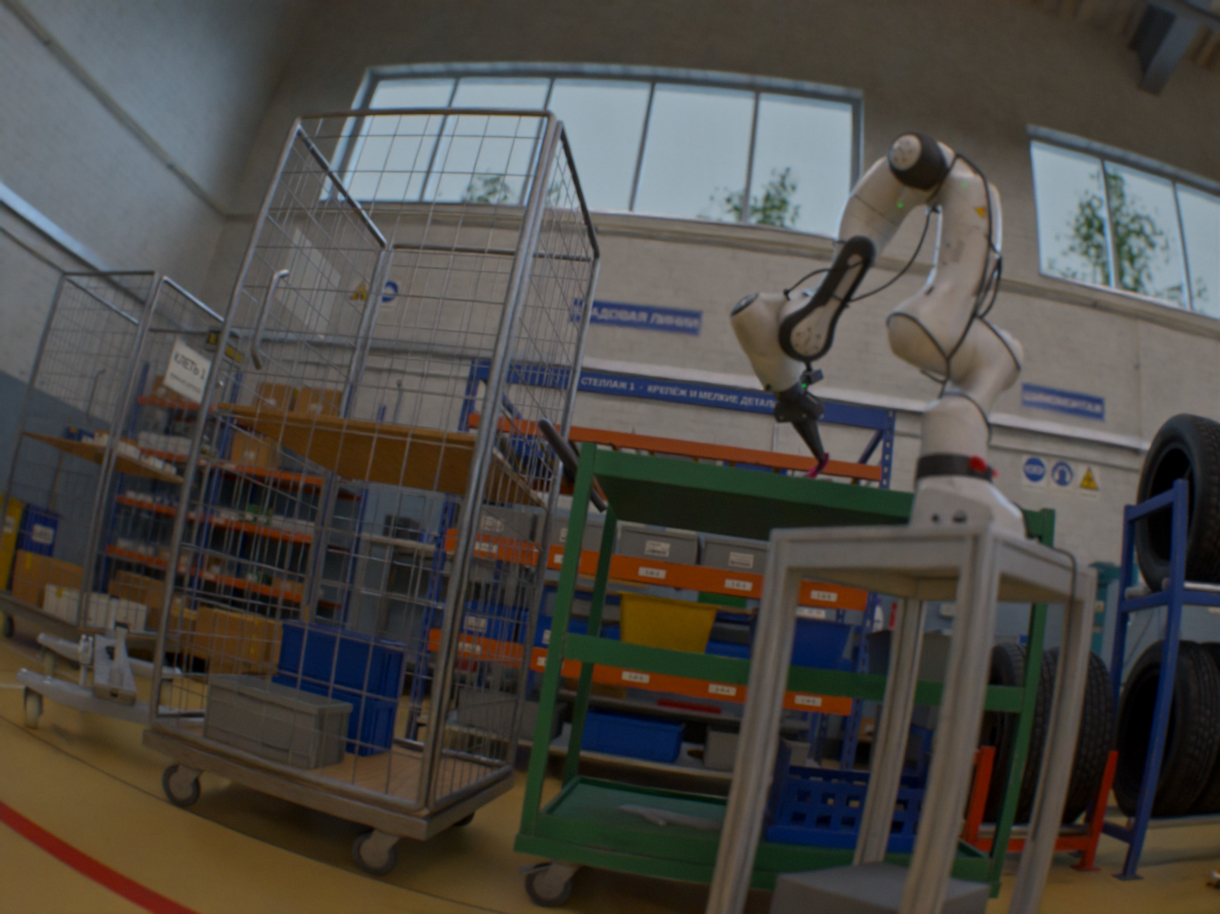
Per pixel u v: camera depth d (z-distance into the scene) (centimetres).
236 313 686.0
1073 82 644.7
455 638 163.1
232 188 712.2
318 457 222.3
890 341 132.4
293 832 174.3
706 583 332.5
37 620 287.3
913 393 603.6
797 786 172.4
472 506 165.7
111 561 613.7
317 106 725.8
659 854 156.5
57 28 419.9
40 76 421.9
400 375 652.8
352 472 238.0
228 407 178.5
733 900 118.7
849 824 193.6
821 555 123.0
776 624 126.5
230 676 185.7
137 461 323.4
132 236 583.4
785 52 678.5
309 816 192.6
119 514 621.1
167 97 579.4
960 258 129.4
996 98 648.2
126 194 562.6
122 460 327.1
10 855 95.7
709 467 171.5
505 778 220.5
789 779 172.9
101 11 460.3
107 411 591.0
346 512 634.8
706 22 694.5
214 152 669.2
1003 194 628.3
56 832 116.3
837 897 109.7
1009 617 561.4
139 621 347.7
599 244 656.3
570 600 168.4
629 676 328.2
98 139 509.8
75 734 191.4
